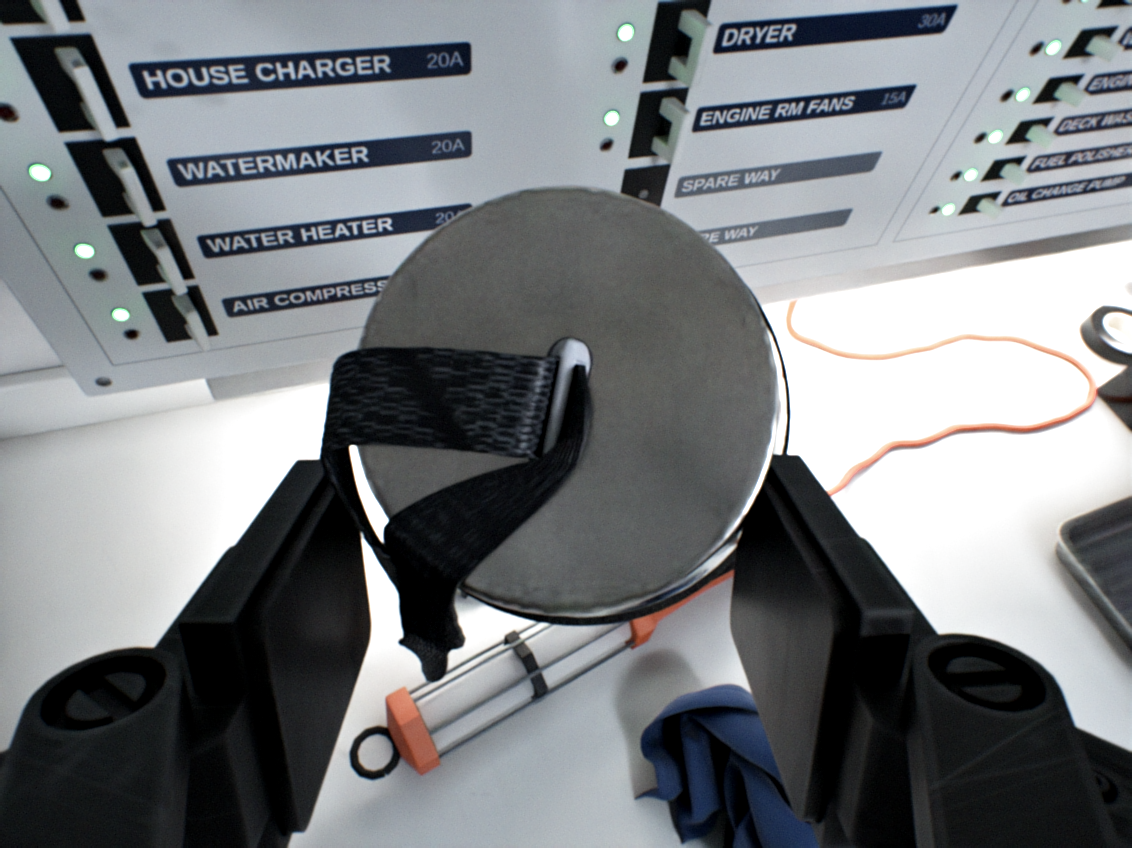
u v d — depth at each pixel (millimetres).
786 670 92
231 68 315
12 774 59
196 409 655
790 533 90
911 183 506
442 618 84
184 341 427
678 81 385
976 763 60
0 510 589
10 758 61
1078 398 768
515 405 73
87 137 321
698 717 511
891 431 721
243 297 414
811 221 506
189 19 296
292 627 83
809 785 84
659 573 78
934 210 534
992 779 59
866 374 757
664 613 565
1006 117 482
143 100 316
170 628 84
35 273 365
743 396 77
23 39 285
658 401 78
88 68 288
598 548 78
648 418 78
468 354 75
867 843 77
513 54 347
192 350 434
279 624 79
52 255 360
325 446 78
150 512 600
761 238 505
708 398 78
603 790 525
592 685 563
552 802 517
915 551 653
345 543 104
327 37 317
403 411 75
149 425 642
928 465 704
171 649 81
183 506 606
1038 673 70
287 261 403
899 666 77
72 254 363
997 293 841
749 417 77
